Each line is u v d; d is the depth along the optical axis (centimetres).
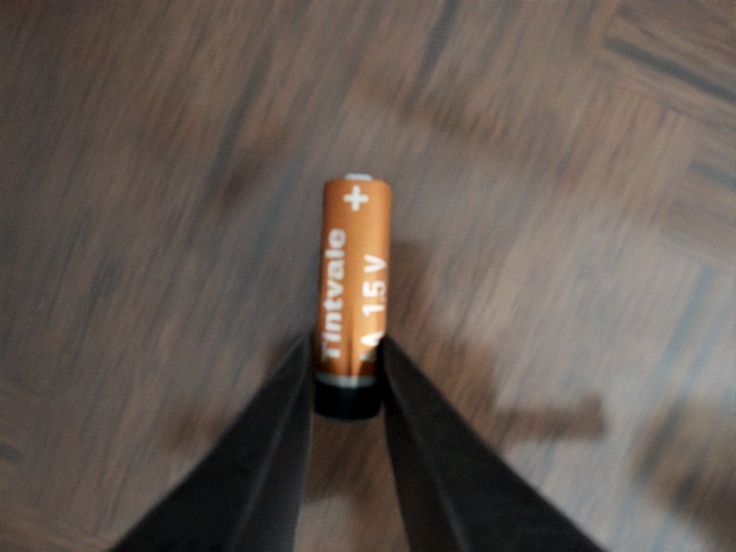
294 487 8.5
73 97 11.0
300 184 11.0
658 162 10.7
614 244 10.8
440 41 10.8
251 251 11.1
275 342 11.1
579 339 10.9
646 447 11.0
